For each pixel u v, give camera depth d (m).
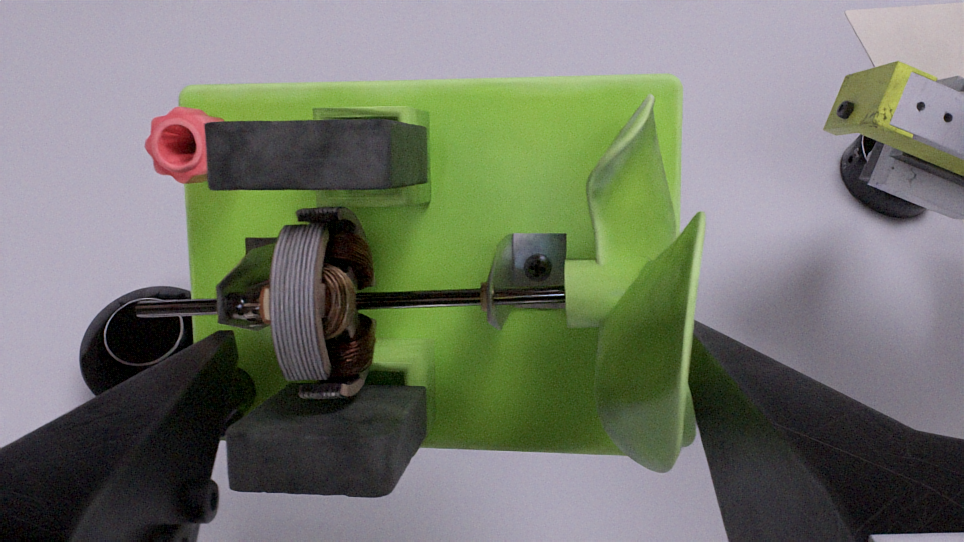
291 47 0.388
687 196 0.383
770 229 0.381
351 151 0.114
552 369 0.164
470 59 0.402
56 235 0.322
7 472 0.087
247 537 0.279
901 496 0.081
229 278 0.136
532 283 0.161
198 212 0.169
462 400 0.167
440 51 0.402
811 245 0.380
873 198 0.390
